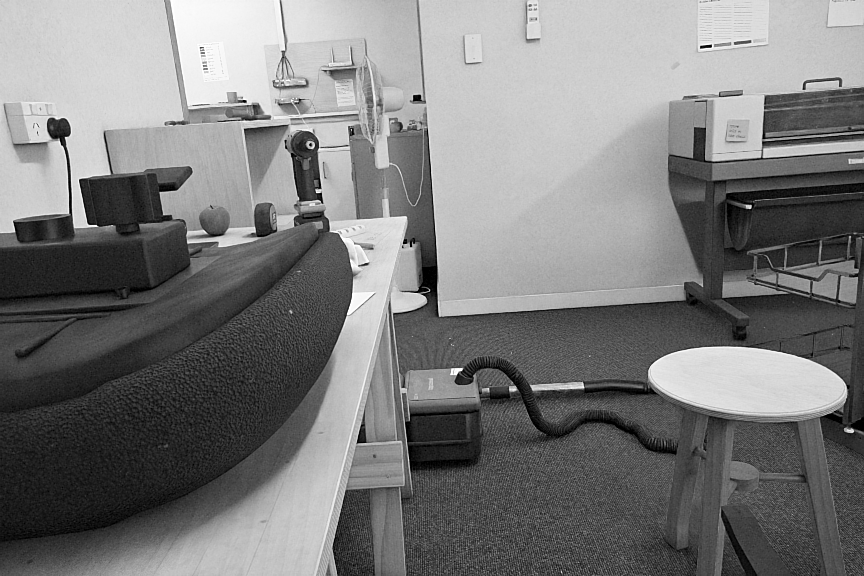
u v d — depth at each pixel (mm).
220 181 1669
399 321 3279
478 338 2954
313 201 1459
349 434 529
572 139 3113
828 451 1860
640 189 3168
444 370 2060
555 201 3181
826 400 1137
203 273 584
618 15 2987
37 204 1360
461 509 1705
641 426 1990
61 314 513
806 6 2981
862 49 3023
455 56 3028
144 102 1891
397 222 1543
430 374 2035
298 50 5673
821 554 1301
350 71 5712
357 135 3870
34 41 1395
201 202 1682
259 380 439
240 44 5674
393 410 1407
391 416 1407
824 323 2839
